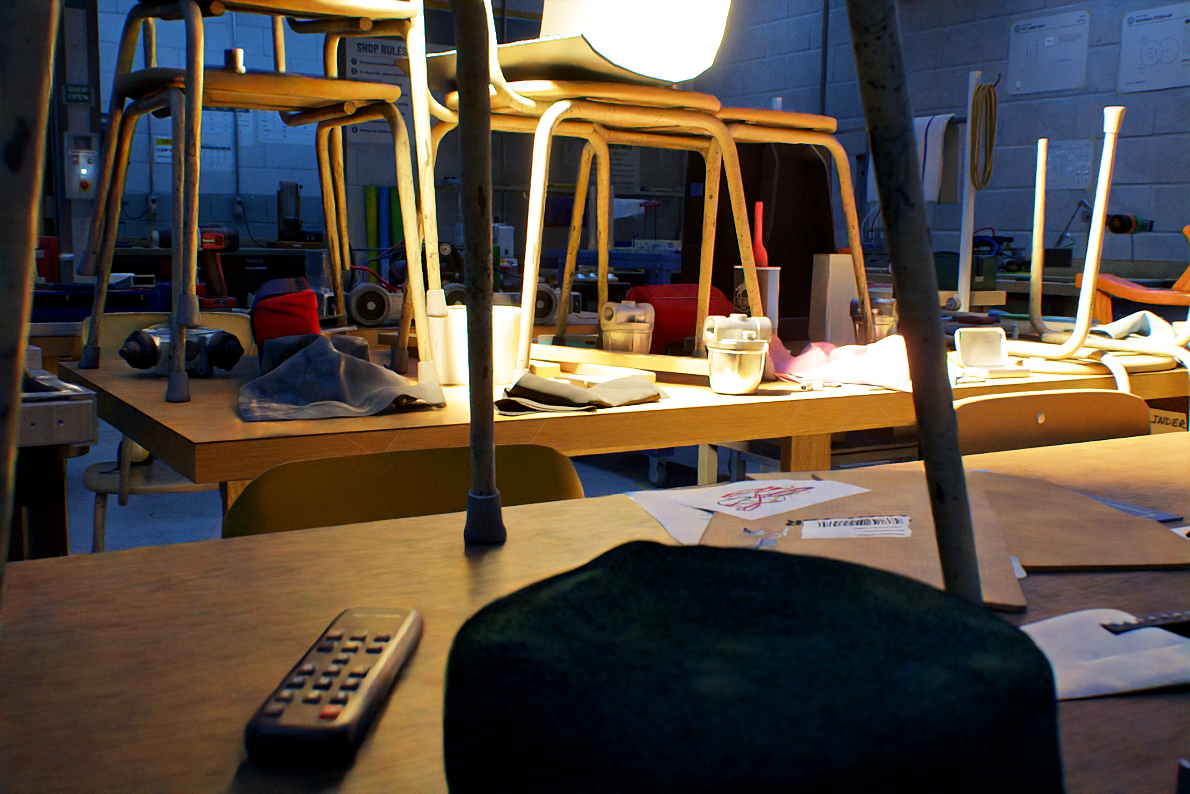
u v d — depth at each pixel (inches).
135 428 60.01
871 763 13.04
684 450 221.01
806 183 103.03
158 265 323.72
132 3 336.87
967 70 238.15
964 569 22.32
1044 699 14.46
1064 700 23.61
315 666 22.65
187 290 61.31
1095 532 35.58
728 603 16.86
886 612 16.55
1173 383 84.48
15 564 31.90
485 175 31.72
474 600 29.41
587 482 191.18
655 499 40.86
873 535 34.39
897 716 13.46
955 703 13.76
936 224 246.94
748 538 34.99
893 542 33.69
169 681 23.85
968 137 148.62
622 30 76.92
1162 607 29.73
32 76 13.03
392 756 20.61
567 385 61.89
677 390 69.87
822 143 85.43
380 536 35.43
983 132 235.64
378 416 58.30
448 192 282.74
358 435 54.10
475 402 33.66
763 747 13.19
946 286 154.37
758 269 81.05
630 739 13.58
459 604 29.08
